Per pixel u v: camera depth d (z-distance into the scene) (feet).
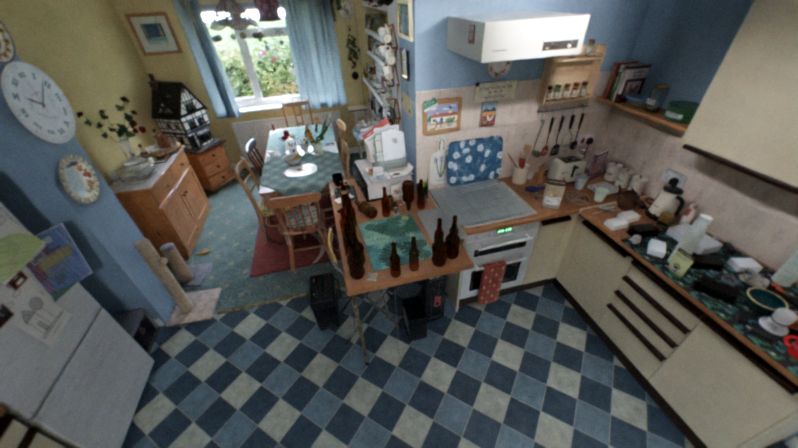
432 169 8.265
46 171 6.149
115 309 8.325
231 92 14.496
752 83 5.007
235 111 14.968
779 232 5.765
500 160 8.517
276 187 10.025
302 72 14.831
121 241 7.841
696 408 5.904
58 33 9.047
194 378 7.746
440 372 7.650
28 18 8.153
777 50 4.673
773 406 4.752
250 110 15.261
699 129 5.832
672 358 6.185
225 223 12.912
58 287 5.775
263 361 8.038
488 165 8.531
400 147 8.464
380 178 7.958
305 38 13.856
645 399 7.002
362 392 7.337
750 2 5.594
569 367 7.637
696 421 5.951
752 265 5.866
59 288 5.791
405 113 8.201
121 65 11.748
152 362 7.905
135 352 7.389
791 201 5.537
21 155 5.845
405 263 6.385
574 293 8.603
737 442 5.328
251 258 11.161
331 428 6.760
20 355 4.927
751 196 6.059
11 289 4.977
